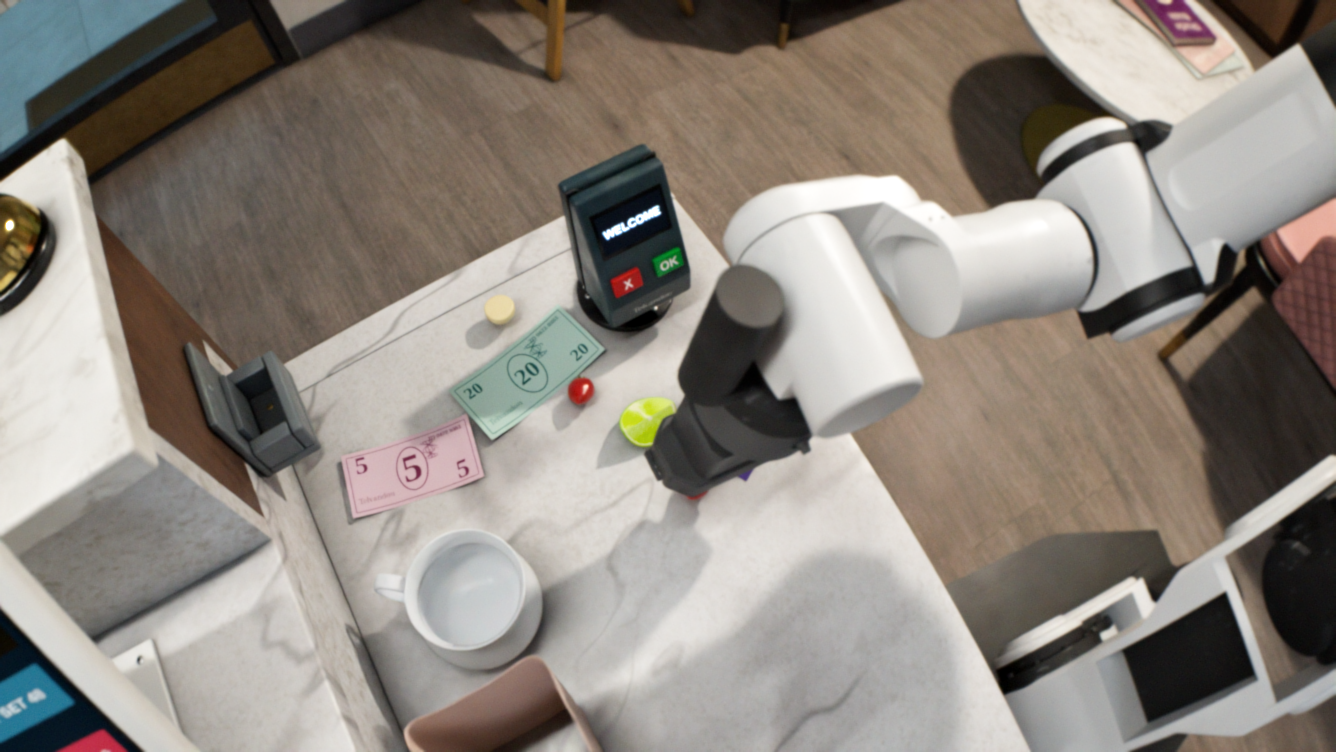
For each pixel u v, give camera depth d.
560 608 0.678
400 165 1.883
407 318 0.810
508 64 1.913
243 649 0.587
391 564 0.731
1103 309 0.395
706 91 1.730
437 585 0.690
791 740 0.592
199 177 2.065
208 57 2.009
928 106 1.563
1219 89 0.941
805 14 1.740
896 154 1.547
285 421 0.673
